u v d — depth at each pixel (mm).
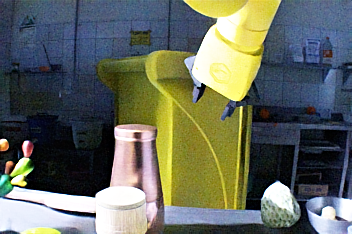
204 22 2984
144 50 3092
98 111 3233
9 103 3345
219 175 1729
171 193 1550
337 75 2882
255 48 434
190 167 1599
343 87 2888
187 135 1560
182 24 3012
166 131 1583
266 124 2432
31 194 738
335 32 2826
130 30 3082
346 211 657
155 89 1650
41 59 3240
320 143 2705
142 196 487
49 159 2795
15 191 743
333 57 2863
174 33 3034
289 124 2409
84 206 688
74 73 3176
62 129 3287
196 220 706
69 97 3254
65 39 3177
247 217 722
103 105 3218
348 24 2793
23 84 3306
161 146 1636
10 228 589
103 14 3093
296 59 2755
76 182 2826
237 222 695
